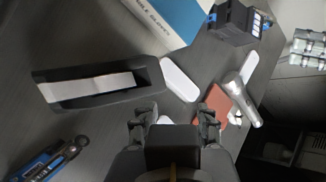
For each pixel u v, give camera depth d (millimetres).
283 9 782
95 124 326
